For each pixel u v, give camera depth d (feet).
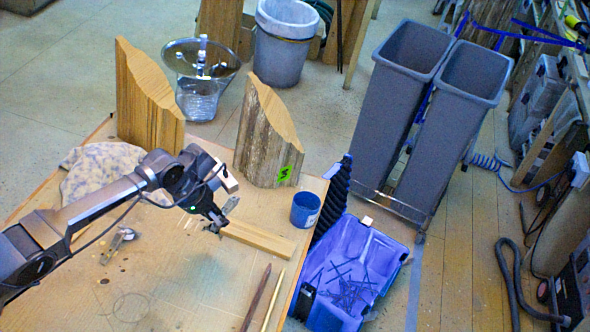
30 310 4.099
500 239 9.606
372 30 15.142
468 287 8.748
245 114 5.279
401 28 8.726
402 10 16.586
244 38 12.191
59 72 10.810
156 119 5.314
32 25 11.871
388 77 7.833
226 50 10.417
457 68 8.919
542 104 11.251
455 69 8.934
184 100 10.212
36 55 11.079
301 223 5.207
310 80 12.524
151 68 5.279
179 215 5.086
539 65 11.850
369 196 9.226
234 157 5.649
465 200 10.379
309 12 11.755
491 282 8.932
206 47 10.346
